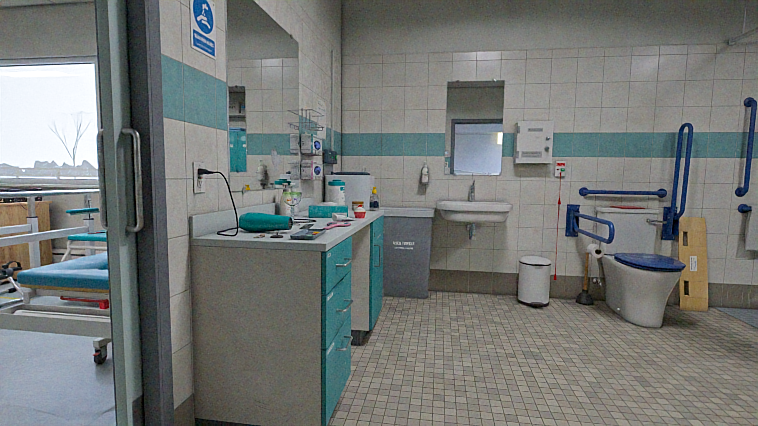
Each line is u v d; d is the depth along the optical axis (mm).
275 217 1570
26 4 3912
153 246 1244
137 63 1197
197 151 1469
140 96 1205
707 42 3060
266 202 2066
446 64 3371
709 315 3016
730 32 3030
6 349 2274
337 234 1565
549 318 2903
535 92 3281
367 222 2126
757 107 3043
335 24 3289
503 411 1740
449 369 2113
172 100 1326
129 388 1246
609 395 1879
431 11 3355
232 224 1702
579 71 3215
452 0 3322
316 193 2897
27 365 2090
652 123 3166
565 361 2222
